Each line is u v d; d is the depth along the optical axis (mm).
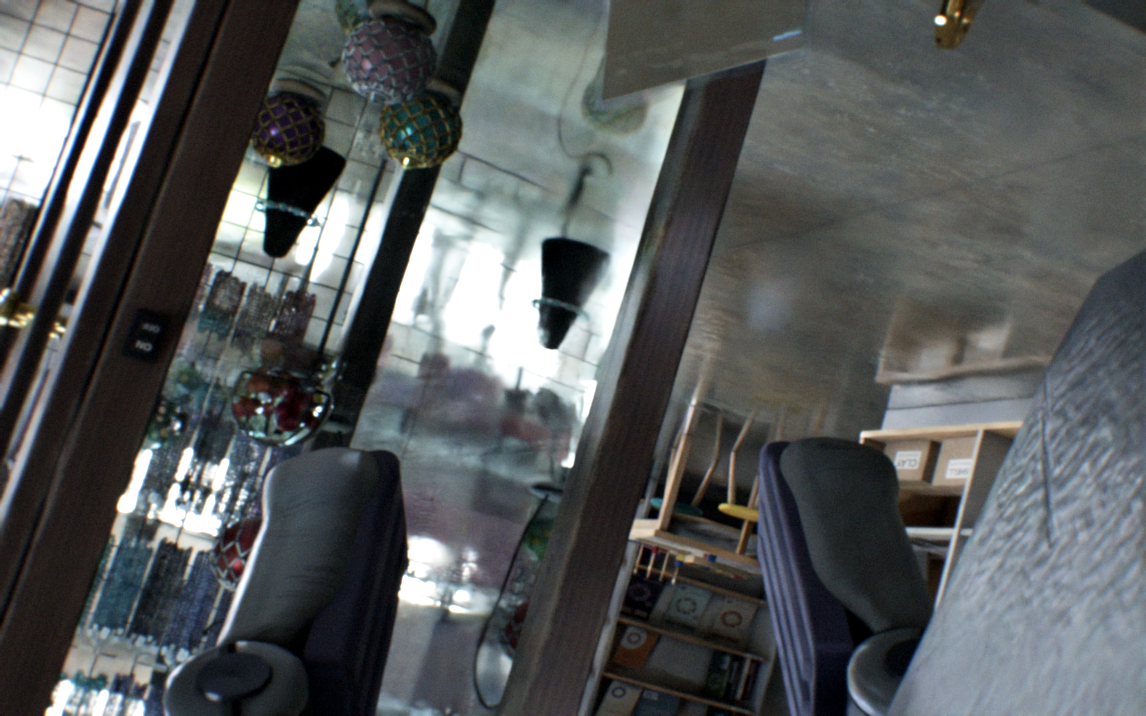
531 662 1098
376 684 160
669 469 7983
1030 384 5087
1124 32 2711
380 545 164
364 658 156
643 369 1139
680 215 1159
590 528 1115
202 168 1034
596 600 1112
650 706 9311
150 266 1017
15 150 5496
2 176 5932
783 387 6040
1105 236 3661
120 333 1007
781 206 4037
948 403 5616
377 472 173
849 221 4016
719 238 4431
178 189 1027
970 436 5478
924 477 5669
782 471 171
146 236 1019
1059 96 3016
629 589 9437
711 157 1171
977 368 5064
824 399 6060
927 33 2904
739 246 4456
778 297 4857
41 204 3407
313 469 172
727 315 5219
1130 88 2908
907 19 2871
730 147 1178
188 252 1027
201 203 1032
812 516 162
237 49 1048
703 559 7598
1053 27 2759
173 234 1024
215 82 1041
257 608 153
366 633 154
